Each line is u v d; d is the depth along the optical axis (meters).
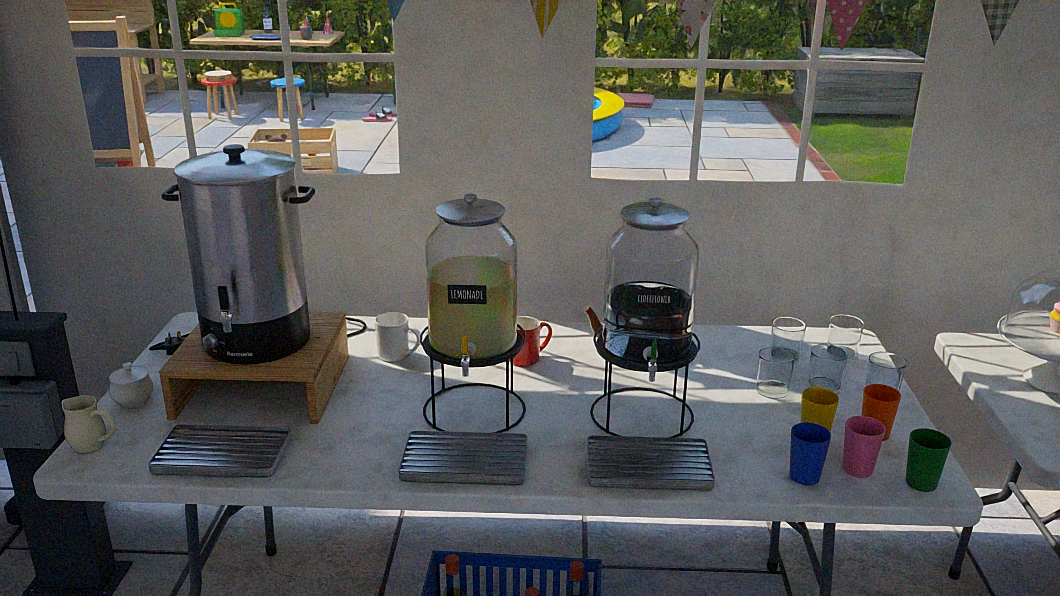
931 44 2.348
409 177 2.543
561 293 2.673
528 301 2.682
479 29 2.380
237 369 1.963
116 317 2.745
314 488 1.790
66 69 2.448
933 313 2.645
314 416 1.987
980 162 2.467
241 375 1.952
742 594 2.626
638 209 1.858
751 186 2.515
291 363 1.989
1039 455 1.920
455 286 1.833
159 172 2.567
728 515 1.777
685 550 2.793
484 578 2.673
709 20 2.348
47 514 2.502
